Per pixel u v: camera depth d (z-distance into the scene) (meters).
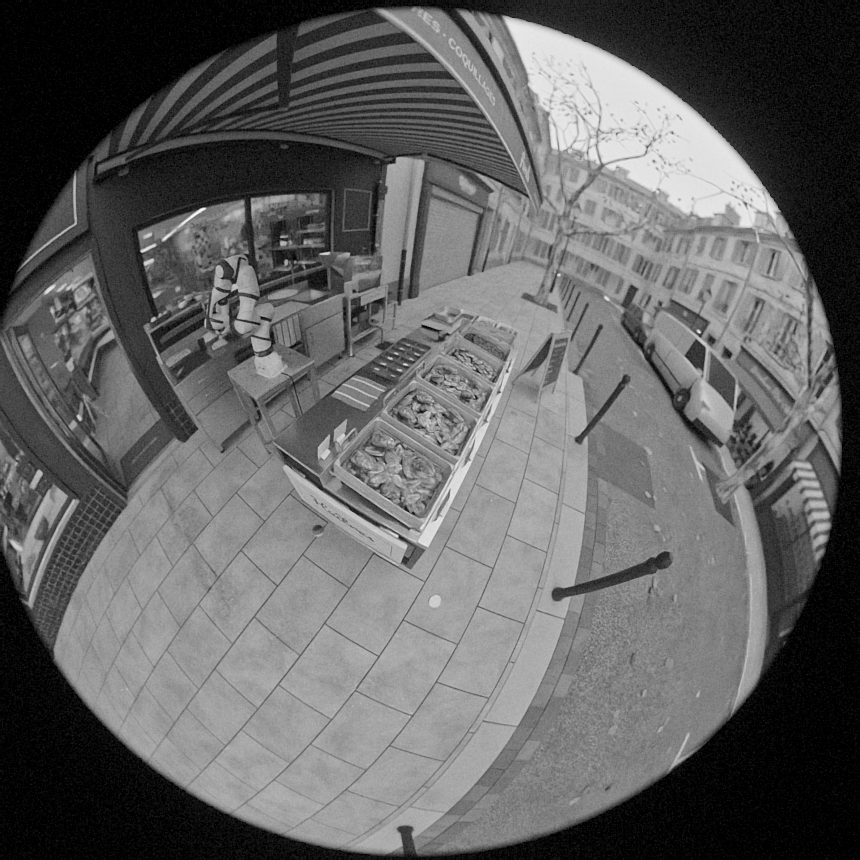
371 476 0.867
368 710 0.763
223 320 1.048
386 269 3.574
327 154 1.327
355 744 0.554
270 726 0.509
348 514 0.914
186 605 0.909
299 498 1.680
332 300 2.173
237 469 1.737
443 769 0.423
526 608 1.290
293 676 0.837
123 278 0.599
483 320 2.212
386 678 0.939
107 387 2.096
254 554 1.331
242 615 1.024
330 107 0.416
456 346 1.603
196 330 1.472
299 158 1.156
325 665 0.941
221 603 1.028
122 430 1.665
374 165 1.884
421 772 0.405
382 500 0.823
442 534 1.643
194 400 1.322
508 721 0.695
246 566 1.259
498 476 2.024
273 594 1.184
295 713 0.644
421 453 0.999
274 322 1.714
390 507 0.831
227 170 0.744
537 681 0.898
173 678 0.445
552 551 1.587
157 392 1.336
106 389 2.059
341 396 1.199
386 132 0.866
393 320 3.496
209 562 1.190
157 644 0.571
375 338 3.337
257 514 1.529
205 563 1.174
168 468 1.568
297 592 1.233
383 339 3.337
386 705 0.803
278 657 0.903
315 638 1.053
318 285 2.575
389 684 0.912
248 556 1.310
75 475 0.571
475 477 1.995
